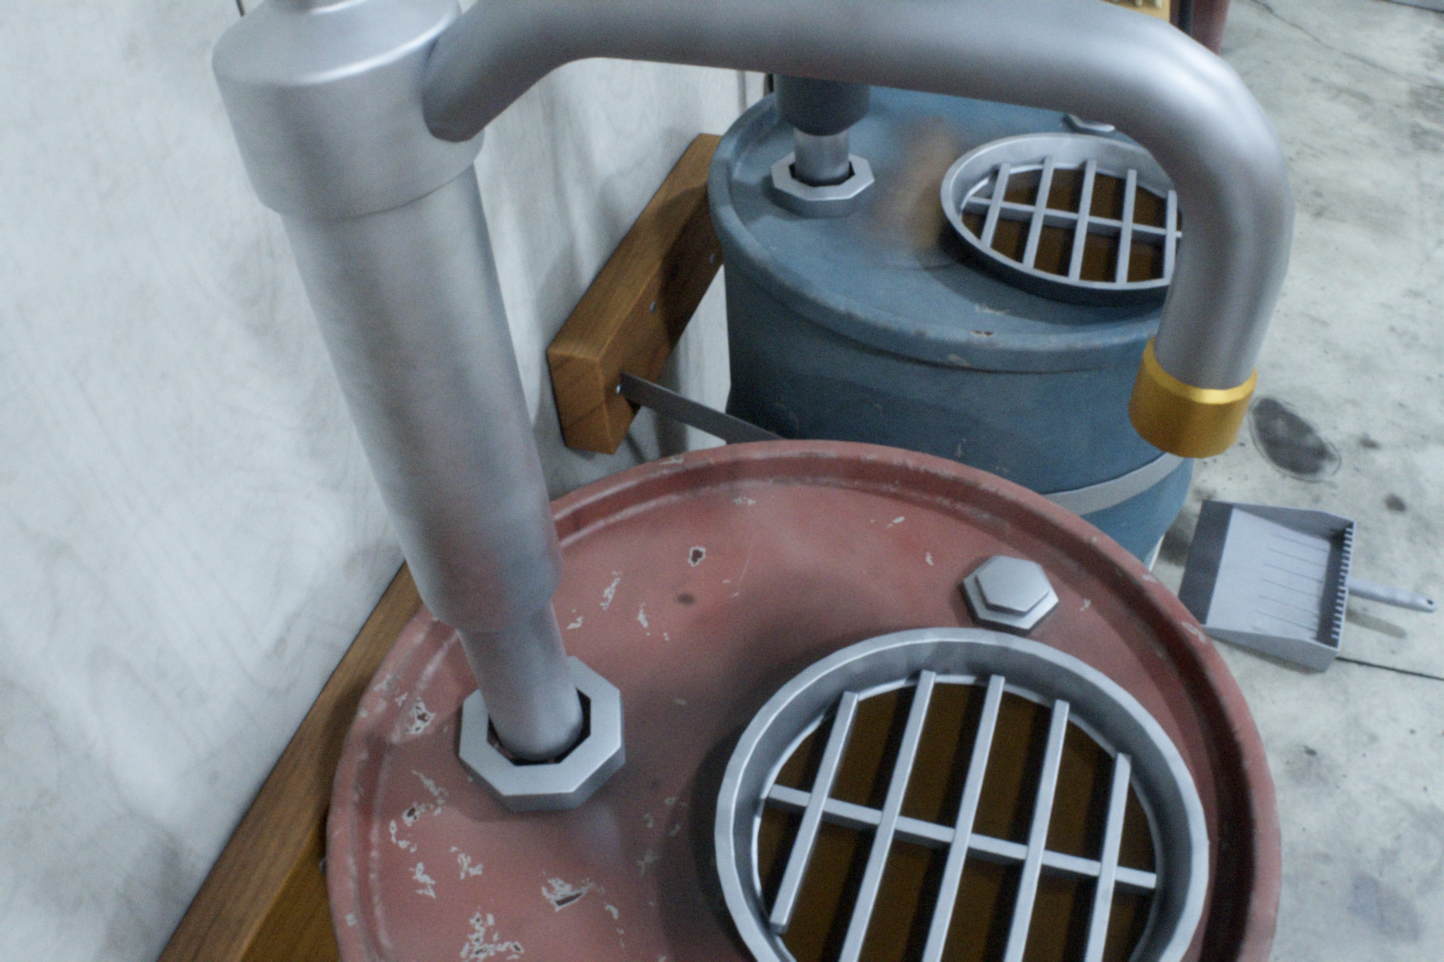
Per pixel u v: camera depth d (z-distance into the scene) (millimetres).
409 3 221
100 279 363
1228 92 175
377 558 586
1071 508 676
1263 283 194
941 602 483
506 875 402
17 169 317
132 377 389
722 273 1082
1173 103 175
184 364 415
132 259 376
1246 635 1380
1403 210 2098
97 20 332
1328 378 1747
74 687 386
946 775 422
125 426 390
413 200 236
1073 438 635
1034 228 657
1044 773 409
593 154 742
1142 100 176
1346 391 1724
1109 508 695
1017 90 184
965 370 602
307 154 221
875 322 595
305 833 493
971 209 685
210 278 419
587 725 447
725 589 493
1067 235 668
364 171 226
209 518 448
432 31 220
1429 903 1126
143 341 391
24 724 363
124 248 371
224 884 474
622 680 462
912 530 512
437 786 430
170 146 381
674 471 524
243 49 215
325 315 263
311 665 543
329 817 405
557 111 677
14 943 368
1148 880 376
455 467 297
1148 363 221
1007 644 440
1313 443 1642
